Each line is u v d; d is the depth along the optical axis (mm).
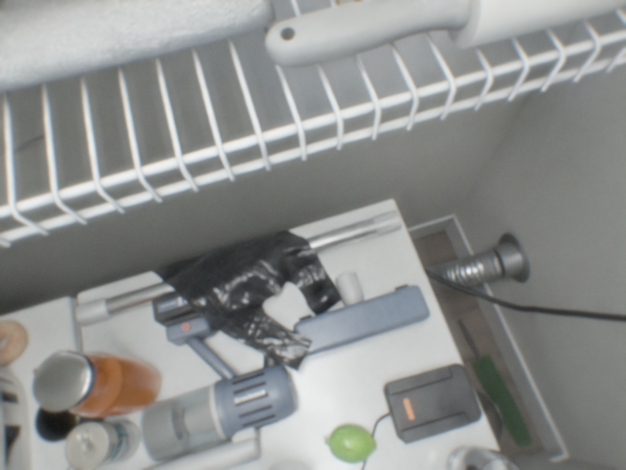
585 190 1027
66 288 1334
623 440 1166
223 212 1194
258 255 842
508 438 1630
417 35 799
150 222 1124
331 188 1259
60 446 781
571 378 1323
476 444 754
